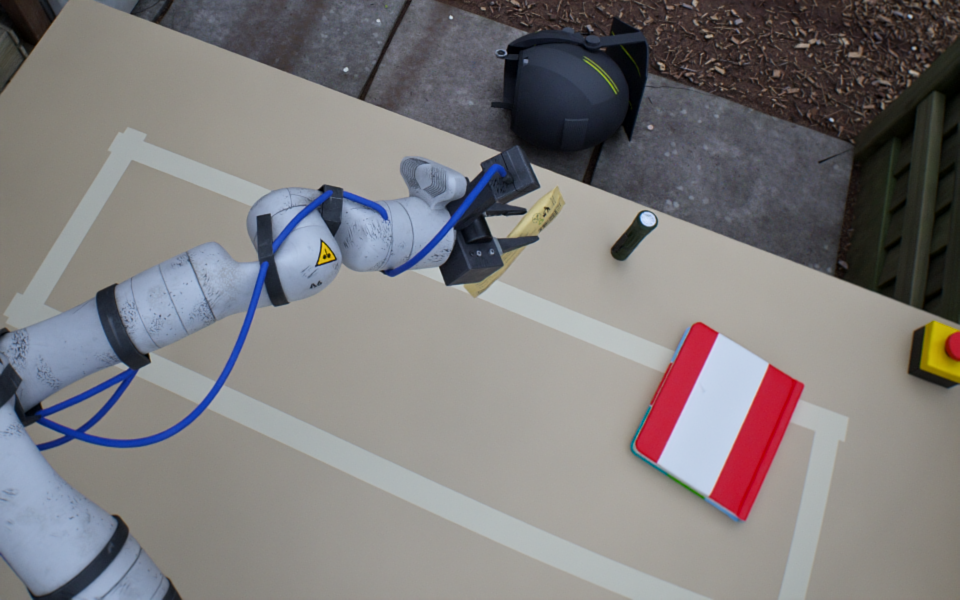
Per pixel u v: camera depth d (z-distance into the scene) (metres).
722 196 2.097
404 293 1.227
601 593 1.048
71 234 1.269
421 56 2.285
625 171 2.128
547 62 1.964
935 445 1.124
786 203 2.088
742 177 2.122
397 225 0.832
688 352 1.160
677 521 1.087
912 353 1.179
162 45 1.429
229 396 1.159
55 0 1.970
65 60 1.414
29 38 2.030
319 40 2.310
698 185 2.111
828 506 1.091
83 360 0.760
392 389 1.165
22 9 1.915
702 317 1.214
